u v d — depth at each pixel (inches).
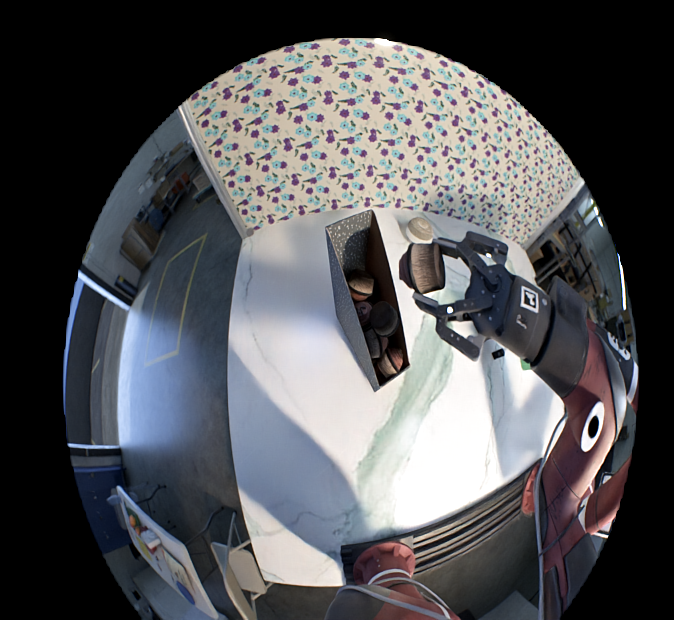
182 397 50.46
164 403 49.88
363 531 19.47
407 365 18.47
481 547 44.72
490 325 5.99
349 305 14.20
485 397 21.61
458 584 42.50
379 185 20.89
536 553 40.44
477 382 21.85
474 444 20.83
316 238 24.21
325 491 20.08
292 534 19.22
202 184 54.61
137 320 55.18
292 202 21.84
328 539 19.26
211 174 10.67
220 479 47.50
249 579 28.10
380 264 13.70
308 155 14.69
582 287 30.41
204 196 67.29
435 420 21.21
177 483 46.02
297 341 22.17
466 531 17.87
